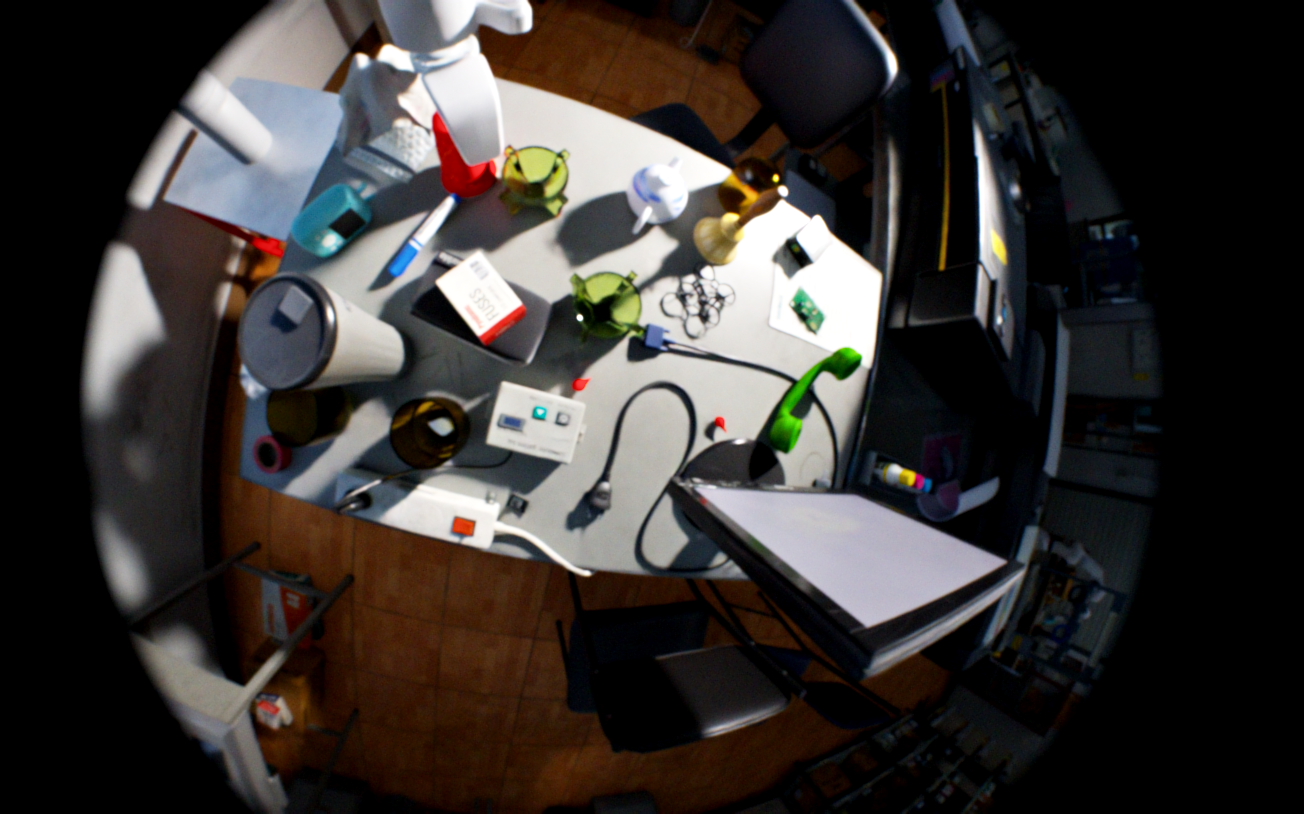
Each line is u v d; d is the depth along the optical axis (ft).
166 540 1.789
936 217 1.612
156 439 1.681
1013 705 6.728
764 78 1.902
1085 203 6.978
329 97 1.284
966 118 1.394
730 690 1.700
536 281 1.305
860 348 1.841
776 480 1.672
